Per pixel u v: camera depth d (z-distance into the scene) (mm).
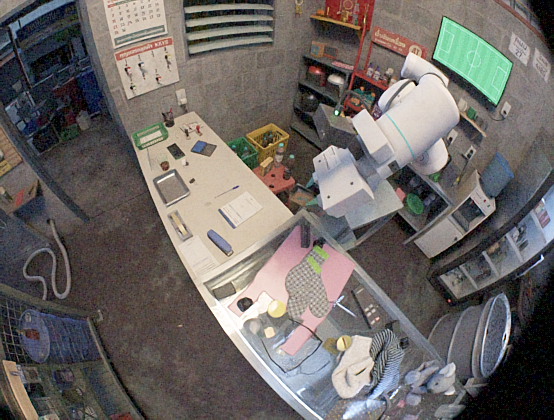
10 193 886
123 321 1033
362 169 292
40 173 1044
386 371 205
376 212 871
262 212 934
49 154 2472
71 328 685
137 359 818
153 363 818
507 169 360
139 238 1578
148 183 1072
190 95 1520
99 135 2729
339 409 170
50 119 2267
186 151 1254
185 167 1146
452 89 826
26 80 2199
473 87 589
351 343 332
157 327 1042
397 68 1249
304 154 2294
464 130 834
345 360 293
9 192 875
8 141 728
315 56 1768
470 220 756
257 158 2200
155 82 1267
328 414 167
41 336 421
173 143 1315
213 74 1510
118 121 1285
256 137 2283
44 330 461
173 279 1336
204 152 1238
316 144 2286
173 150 1251
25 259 1186
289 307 469
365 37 1372
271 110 2210
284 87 2088
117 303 1134
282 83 2025
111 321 1011
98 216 1713
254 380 758
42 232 1283
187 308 1175
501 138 461
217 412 544
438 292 879
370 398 160
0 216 1485
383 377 193
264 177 1475
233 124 2014
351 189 285
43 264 1219
